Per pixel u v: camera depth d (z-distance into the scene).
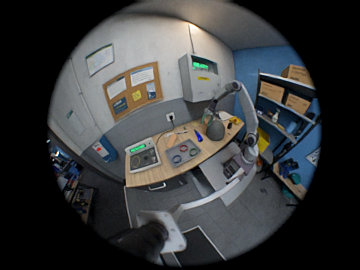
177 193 0.806
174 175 0.381
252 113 0.184
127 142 0.586
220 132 0.517
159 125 0.713
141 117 0.565
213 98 0.436
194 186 0.905
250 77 0.491
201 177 1.030
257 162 0.686
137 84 0.365
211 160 0.531
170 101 0.633
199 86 0.498
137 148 0.478
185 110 0.771
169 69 0.429
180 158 0.486
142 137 0.673
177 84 0.562
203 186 0.866
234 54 0.389
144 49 0.167
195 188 0.867
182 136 0.682
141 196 0.630
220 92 0.351
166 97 0.592
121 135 0.507
